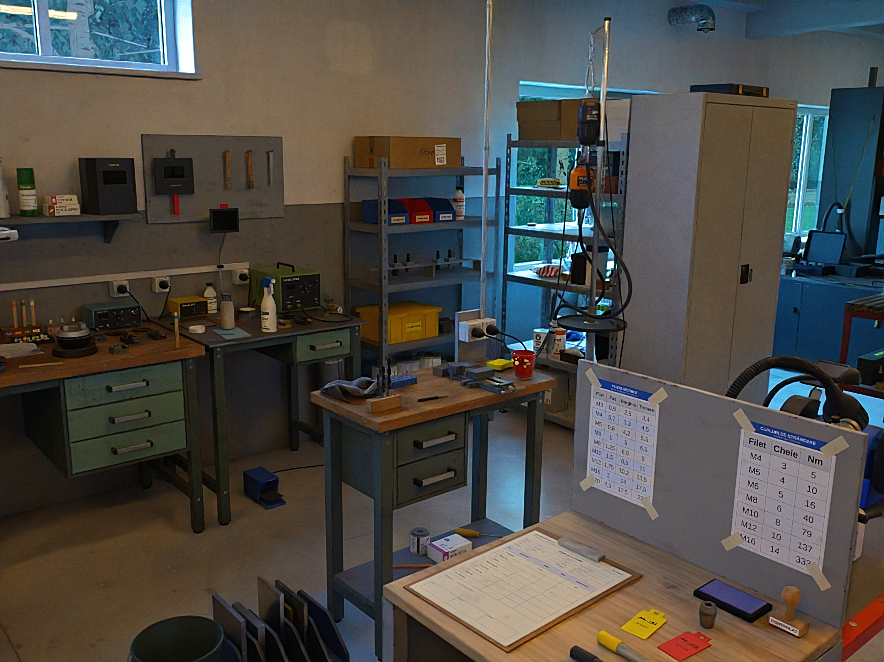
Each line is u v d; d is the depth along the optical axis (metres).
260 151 4.229
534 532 1.481
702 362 4.343
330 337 3.882
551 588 1.294
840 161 6.888
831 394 1.943
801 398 2.202
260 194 4.272
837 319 5.992
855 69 8.233
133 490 4.059
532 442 3.033
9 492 3.746
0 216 3.383
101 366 3.183
